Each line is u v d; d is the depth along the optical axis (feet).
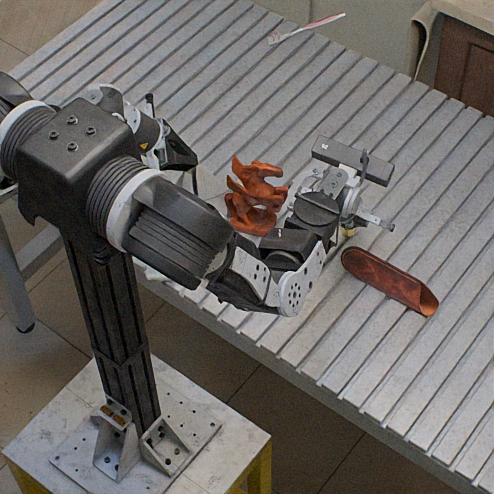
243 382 7.597
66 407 5.747
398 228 5.543
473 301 5.262
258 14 6.746
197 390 5.800
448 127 6.085
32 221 3.966
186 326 7.928
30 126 3.757
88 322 4.587
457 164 5.837
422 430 4.757
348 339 5.093
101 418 5.272
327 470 7.121
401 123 6.115
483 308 5.192
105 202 3.574
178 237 3.453
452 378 4.978
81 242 3.779
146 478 5.423
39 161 3.560
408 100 6.185
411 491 7.001
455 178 5.791
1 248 7.045
